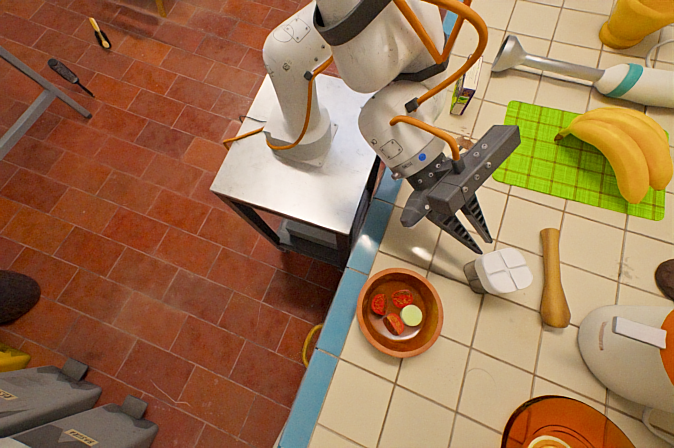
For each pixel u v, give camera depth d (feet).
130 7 6.410
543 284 1.678
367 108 1.144
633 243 1.735
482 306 1.651
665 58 2.101
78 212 5.028
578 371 1.547
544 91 2.063
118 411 3.988
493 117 2.015
